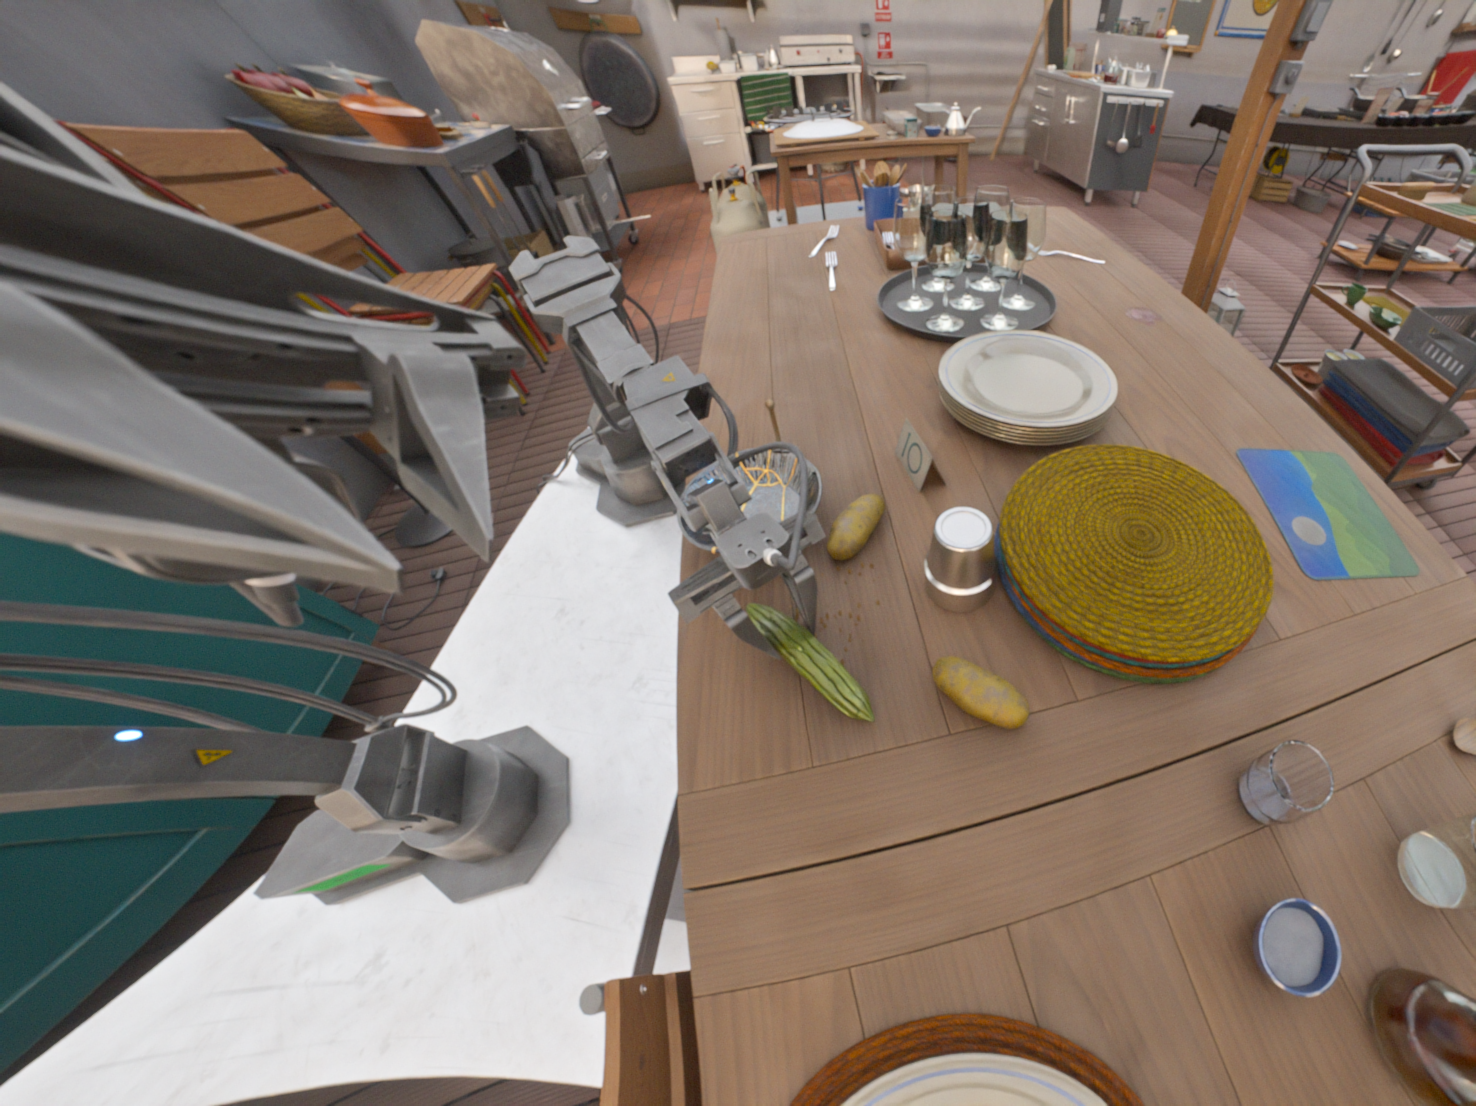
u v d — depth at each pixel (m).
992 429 0.697
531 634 0.674
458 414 0.136
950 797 0.453
